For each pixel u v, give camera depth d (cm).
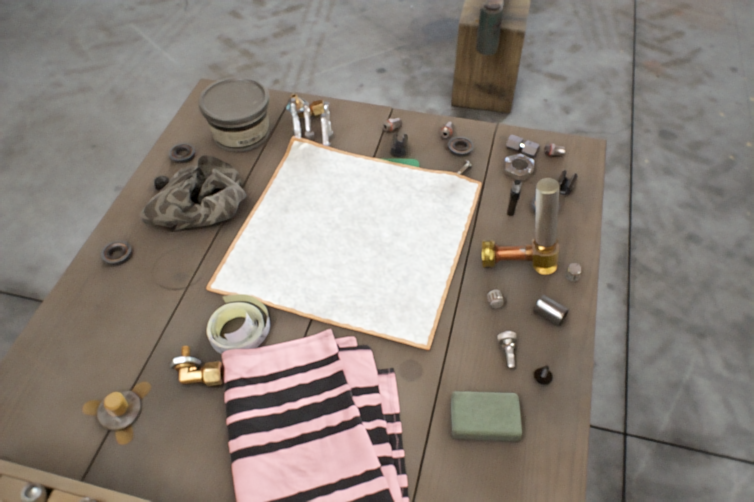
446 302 73.9
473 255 78.1
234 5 265.3
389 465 61.3
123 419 65.0
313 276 75.8
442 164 88.1
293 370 67.7
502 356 69.4
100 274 77.0
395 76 234.0
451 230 80.3
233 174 86.2
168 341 71.1
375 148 90.4
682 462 144.0
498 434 62.4
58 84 233.4
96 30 255.0
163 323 72.6
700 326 166.1
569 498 60.0
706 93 225.7
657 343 163.2
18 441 64.1
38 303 173.1
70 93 230.0
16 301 173.6
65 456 63.1
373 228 80.4
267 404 65.2
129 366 69.2
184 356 67.7
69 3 267.8
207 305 74.0
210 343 70.9
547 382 66.9
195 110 96.0
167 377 68.3
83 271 77.3
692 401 153.2
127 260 78.3
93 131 216.9
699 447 146.1
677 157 205.6
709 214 190.2
